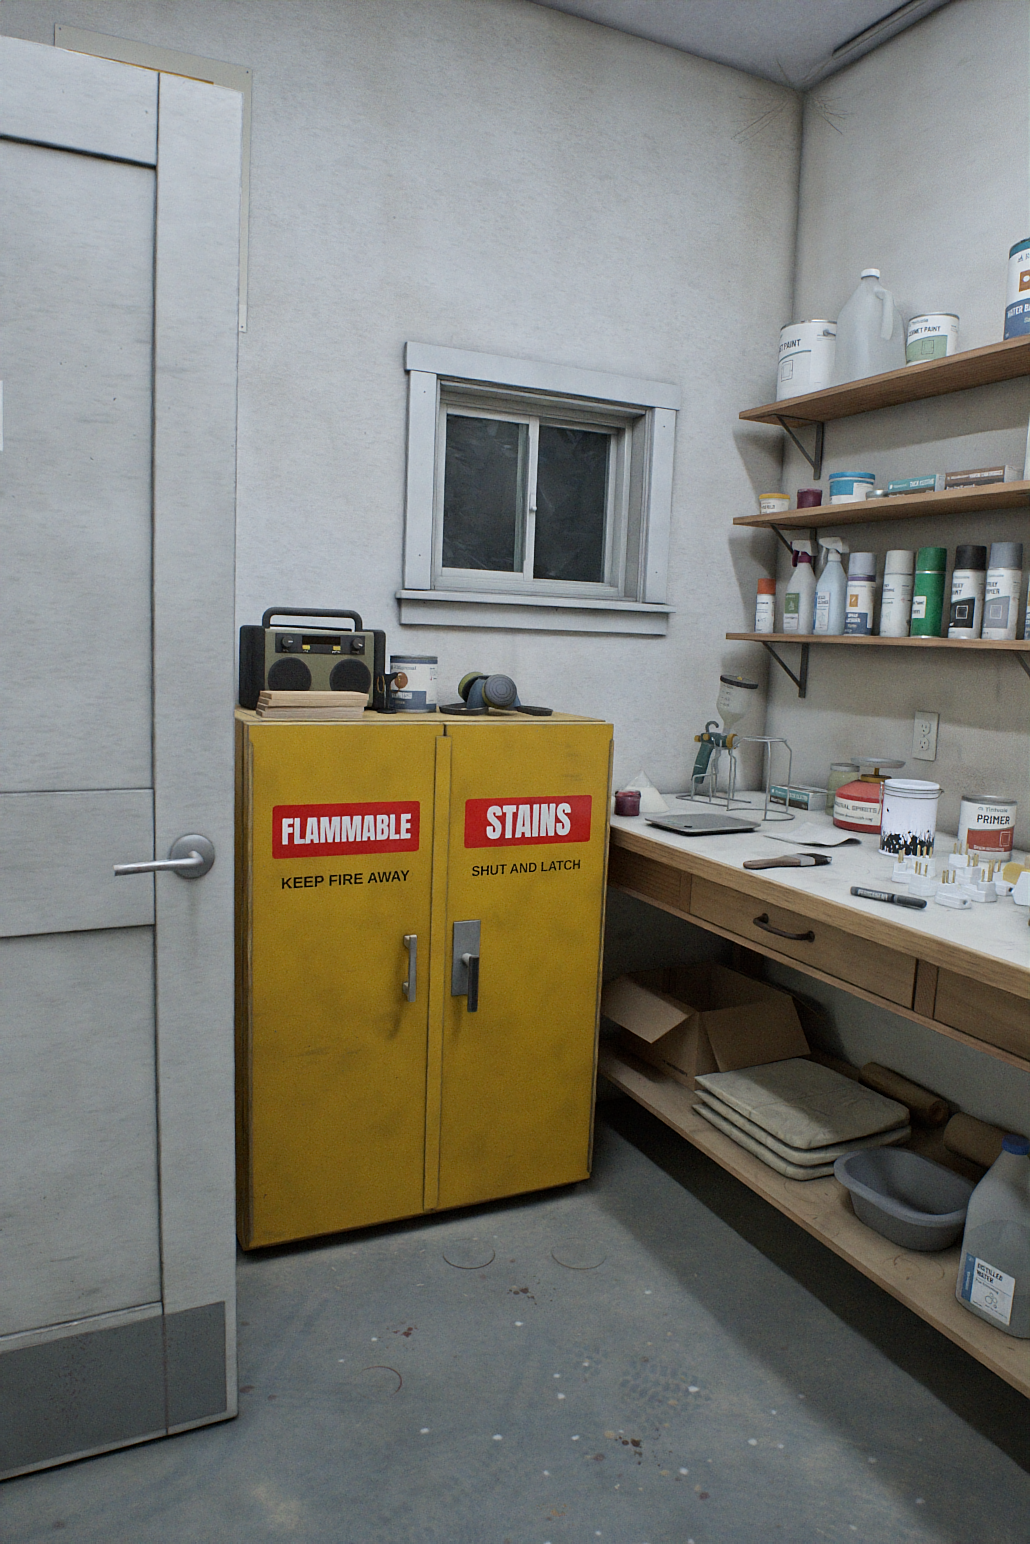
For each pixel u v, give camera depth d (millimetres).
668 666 2873
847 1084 2378
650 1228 2326
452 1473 1605
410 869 2139
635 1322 1995
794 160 2828
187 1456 1612
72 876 1462
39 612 1404
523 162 2501
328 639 2268
